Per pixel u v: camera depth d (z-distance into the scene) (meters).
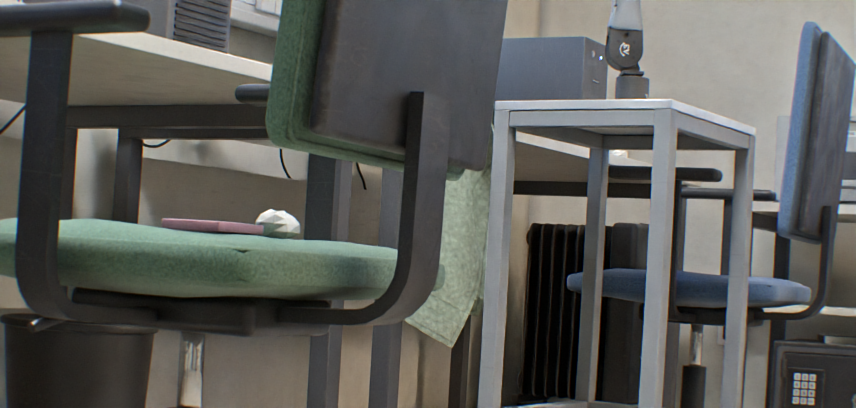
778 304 2.992
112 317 1.432
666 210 2.340
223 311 1.481
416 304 1.509
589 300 2.814
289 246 1.433
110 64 2.122
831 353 3.913
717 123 2.521
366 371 4.065
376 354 2.624
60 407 2.293
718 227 4.609
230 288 1.363
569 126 2.453
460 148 1.607
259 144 3.444
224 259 1.316
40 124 1.350
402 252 1.461
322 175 1.857
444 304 2.637
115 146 3.139
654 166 2.356
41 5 1.336
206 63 2.085
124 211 2.949
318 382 2.443
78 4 1.316
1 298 2.647
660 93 4.742
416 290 1.487
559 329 4.408
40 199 1.344
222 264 1.316
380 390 2.614
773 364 3.995
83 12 1.310
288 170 3.713
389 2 1.412
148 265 1.350
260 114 2.545
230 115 2.578
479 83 1.633
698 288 2.840
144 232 1.396
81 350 2.296
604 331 4.394
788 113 4.519
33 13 1.336
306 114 1.344
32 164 1.351
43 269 1.338
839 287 4.395
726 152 4.614
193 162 3.378
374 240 3.796
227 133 2.830
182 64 2.081
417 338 4.309
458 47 1.570
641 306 3.037
